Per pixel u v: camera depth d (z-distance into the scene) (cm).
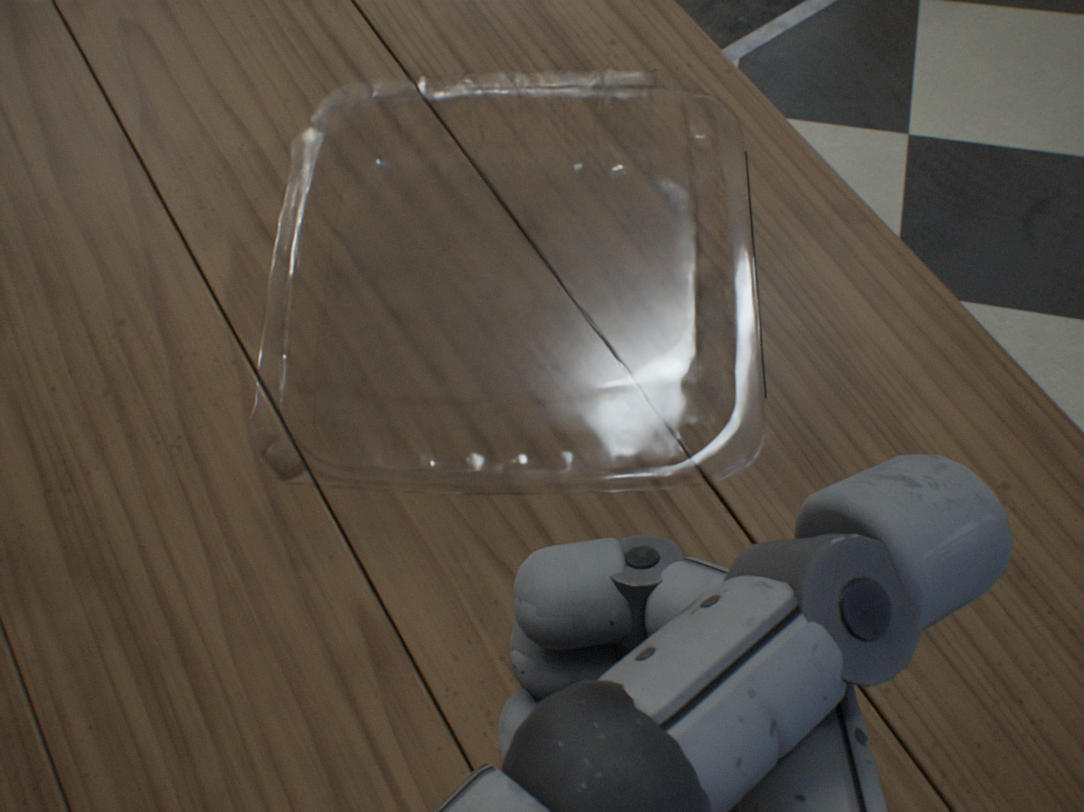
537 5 45.5
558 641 10.7
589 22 44.8
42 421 39.0
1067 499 34.1
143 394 39.0
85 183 43.6
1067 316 116.3
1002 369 36.2
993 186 124.3
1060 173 124.2
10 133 45.2
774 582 7.2
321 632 34.5
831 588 7.1
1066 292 117.5
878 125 129.7
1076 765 30.7
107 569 36.2
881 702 31.9
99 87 46.1
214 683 34.1
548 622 10.5
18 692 34.6
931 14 136.4
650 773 6.0
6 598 36.1
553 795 5.9
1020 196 123.4
